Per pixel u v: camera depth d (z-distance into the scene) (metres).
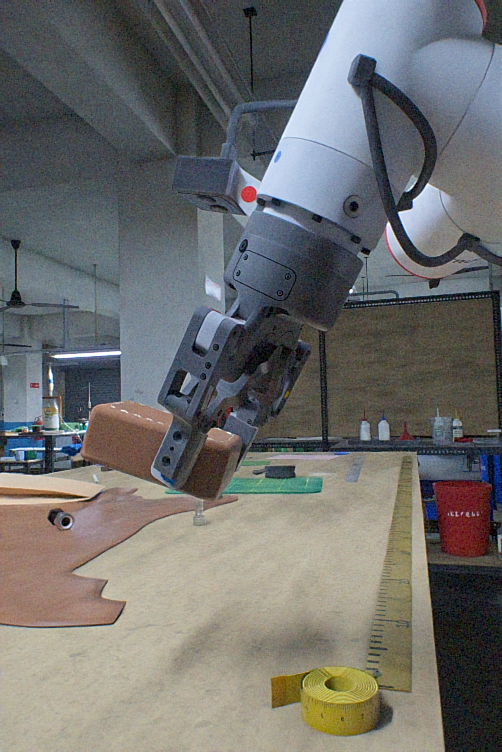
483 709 1.868
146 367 3.507
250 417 0.393
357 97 0.294
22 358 11.411
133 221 3.581
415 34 0.288
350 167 0.299
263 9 2.868
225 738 0.270
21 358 11.418
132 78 2.960
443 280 9.271
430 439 3.561
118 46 2.826
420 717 0.284
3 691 0.322
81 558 0.604
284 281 0.311
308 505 0.906
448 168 0.318
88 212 5.702
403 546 0.621
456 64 0.291
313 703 0.276
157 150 3.415
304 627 0.404
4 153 3.953
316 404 3.752
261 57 3.260
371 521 0.768
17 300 6.447
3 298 9.786
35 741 0.272
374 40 0.291
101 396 15.562
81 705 0.305
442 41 0.292
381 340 3.651
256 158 3.516
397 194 0.320
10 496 0.999
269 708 0.296
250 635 0.393
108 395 15.497
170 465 0.320
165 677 0.334
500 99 0.293
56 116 3.846
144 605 0.459
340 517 0.801
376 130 0.288
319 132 0.301
